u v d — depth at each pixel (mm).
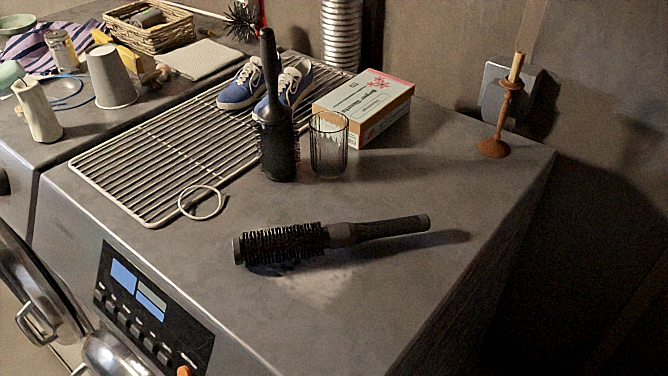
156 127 925
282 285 637
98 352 791
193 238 703
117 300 718
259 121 732
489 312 1115
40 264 1107
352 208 750
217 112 965
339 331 584
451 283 639
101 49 946
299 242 646
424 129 915
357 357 558
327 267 659
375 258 672
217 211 741
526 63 939
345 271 655
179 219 733
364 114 844
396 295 624
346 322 594
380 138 893
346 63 1141
